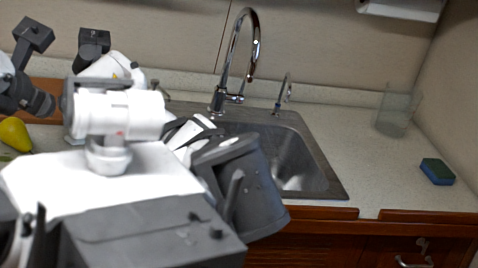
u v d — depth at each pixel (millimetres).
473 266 2008
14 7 1890
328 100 2289
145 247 835
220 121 2031
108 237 833
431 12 2046
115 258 806
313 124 2153
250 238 1056
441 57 2228
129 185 935
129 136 916
